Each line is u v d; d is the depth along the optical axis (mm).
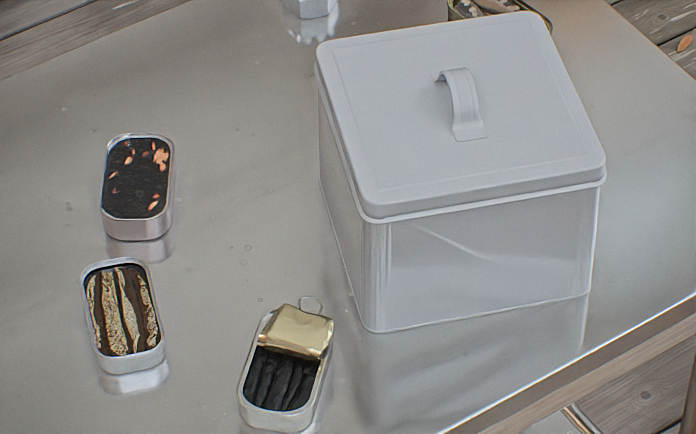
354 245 1447
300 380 1412
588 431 2045
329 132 1480
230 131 1630
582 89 1664
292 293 1496
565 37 1715
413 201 1365
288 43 1712
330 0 1733
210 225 1550
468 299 1460
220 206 1565
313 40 1714
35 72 1688
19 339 1464
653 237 1536
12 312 1484
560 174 1380
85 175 1593
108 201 1537
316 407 1410
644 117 1638
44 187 1583
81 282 1479
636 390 2475
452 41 1485
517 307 1480
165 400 1420
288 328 1413
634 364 1561
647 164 1596
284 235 1541
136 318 1454
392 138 1406
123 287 1477
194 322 1476
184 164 1601
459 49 1478
